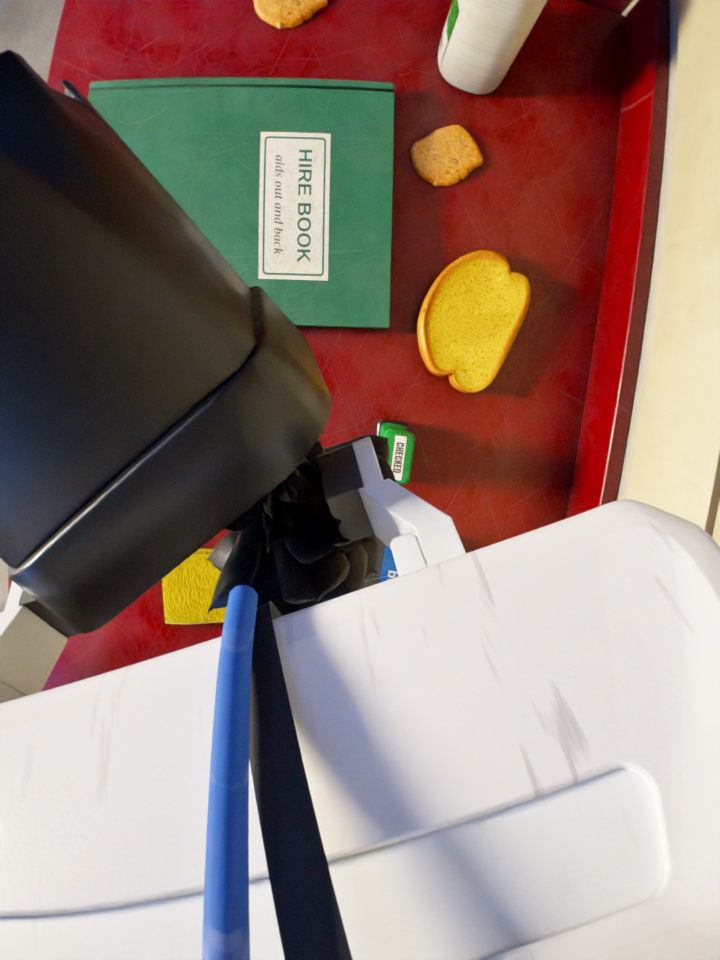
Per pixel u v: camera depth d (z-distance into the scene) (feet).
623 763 0.210
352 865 0.217
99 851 0.236
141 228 0.293
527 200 1.518
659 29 1.283
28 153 0.255
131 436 0.322
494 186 1.508
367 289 1.460
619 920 0.173
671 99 1.299
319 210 1.424
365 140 1.407
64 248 0.268
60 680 1.624
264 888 0.219
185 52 1.403
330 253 1.442
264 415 0.327
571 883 0.192
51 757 0.275
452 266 1.469
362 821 0.221
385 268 1.456
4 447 0.307
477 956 0.184
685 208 1.131
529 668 0.246
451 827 0.218
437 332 1.496
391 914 0.201
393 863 0.214
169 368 0.308
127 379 0.306
